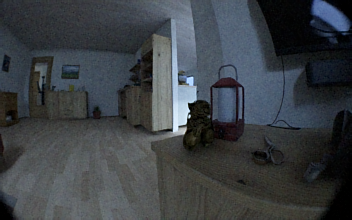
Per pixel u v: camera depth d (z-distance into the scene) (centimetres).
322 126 13.1
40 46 189.2
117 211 37.5
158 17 210.9
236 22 46.3
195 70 672.8
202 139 26.8
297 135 17.3
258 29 37.0
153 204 47.6
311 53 17.1
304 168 6.2
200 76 70.9
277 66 32.4
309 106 19.9
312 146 9.2
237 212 8.7
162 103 198.9
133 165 92.9
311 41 13.6
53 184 36.2
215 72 61.3
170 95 209.0
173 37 214.9
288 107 28.6
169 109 207.0
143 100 218.9
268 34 33.4
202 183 14.3
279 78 32.1
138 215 37.6
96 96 336.6
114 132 193.8
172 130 209.1
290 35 20.9
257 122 40.9
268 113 36.6
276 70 33.0
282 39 24.3
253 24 38.6
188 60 519.4
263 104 38.9
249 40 42.3
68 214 20.7
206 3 60.9
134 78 353.6
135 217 35.7
